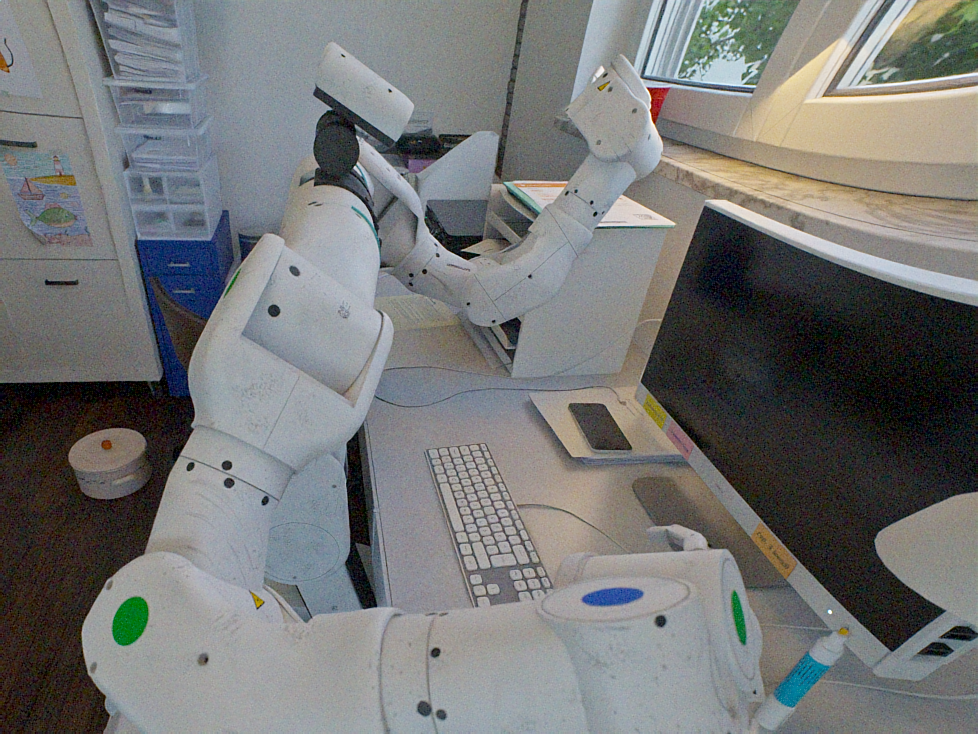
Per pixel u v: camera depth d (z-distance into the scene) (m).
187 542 0.395
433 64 2.228
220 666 0.321
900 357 0.581
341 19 2.120
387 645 0.312
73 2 1.704
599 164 0.833
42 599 1.643
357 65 0.542
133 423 2.352
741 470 0.783
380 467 0.971
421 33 2.167
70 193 1.940
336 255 0.509
